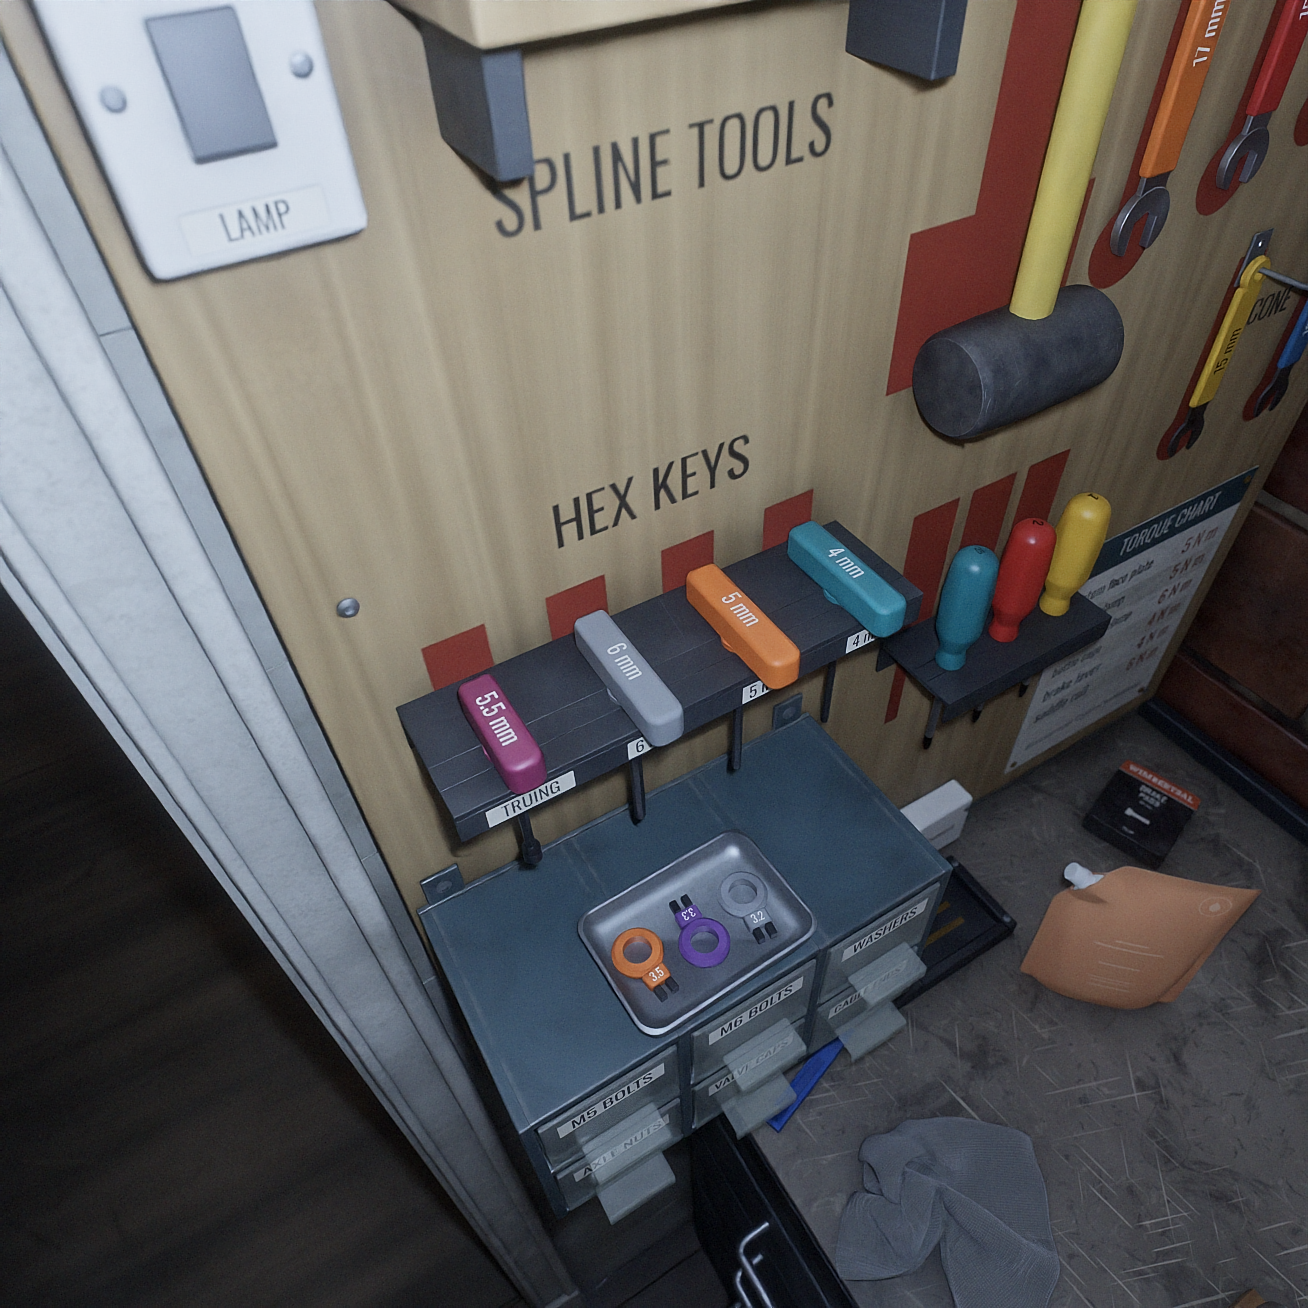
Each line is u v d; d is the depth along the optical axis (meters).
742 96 0.352
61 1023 1.820
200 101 0.237
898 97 0.388
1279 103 0.503
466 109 0.277
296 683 0.439
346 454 0.358
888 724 0.746
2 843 2.117
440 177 0.314
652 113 0.338
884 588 0.471
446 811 0.524
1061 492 0.661
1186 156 0.507
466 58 0.262
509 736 0.411
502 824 0.559
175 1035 1.797
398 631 0.426
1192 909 0.738
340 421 0.349
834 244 0.418
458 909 0.566
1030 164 0.450
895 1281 0.713
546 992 0.528
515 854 0.586
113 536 0.336
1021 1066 0.820
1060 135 0.406
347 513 0.375
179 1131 1.675
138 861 2.073
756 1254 1.006
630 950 0.539
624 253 0.367
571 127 0.326
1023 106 0.425
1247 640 0.946
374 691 0.441
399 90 0.291
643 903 0.559
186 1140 1.664
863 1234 0.726
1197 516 0.807
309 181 0.266
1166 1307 0.695
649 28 0.319
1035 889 0.939
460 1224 1.558
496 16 0.226
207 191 0.255
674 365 0.414
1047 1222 0.735
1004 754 0.922
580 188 0.341
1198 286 0.590
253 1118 1.686
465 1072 0.733
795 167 0.383
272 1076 1.737
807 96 0.366
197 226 0.258
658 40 0.323
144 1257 1.539
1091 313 0.473
